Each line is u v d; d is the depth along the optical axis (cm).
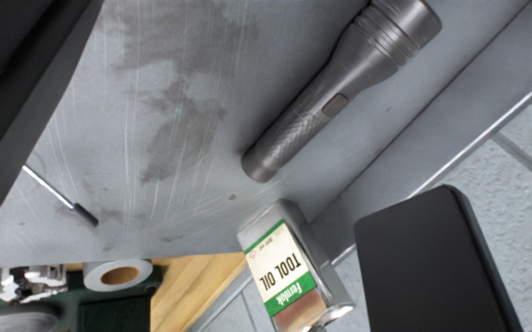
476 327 6.6
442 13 24.0
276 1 18.6
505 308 6.5
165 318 76.2
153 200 27.7
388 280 8.4
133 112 20.6
